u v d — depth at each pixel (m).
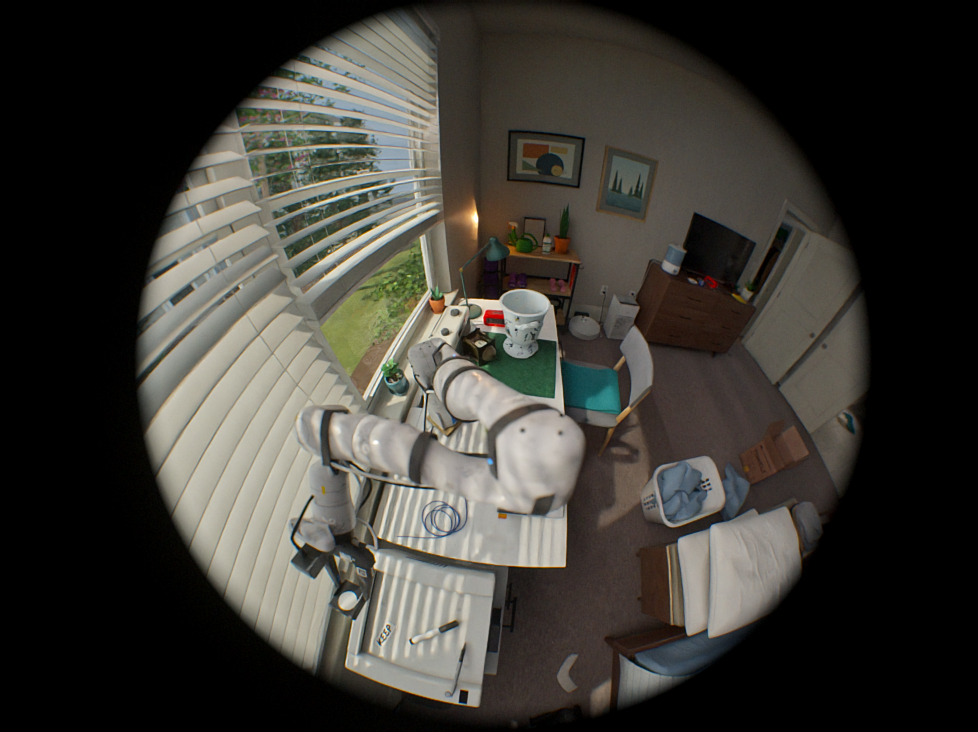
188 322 0.110
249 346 0.232
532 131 1.199
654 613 0.505
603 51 0.605
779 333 1.666
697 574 0.434
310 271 0.347
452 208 1.072
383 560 0.382
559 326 2.209
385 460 0.221
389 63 0.261
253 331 0.223
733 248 1.359
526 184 1.560
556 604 0.749
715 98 0.587
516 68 0.814
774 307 1.710
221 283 0.156
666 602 0.484
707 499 0.957
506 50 0.699
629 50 0.547
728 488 1.022
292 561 0.153
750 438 1.333
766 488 0.966
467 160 1.126
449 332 0.885
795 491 0.838
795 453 0.830
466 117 0.893
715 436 1.411
